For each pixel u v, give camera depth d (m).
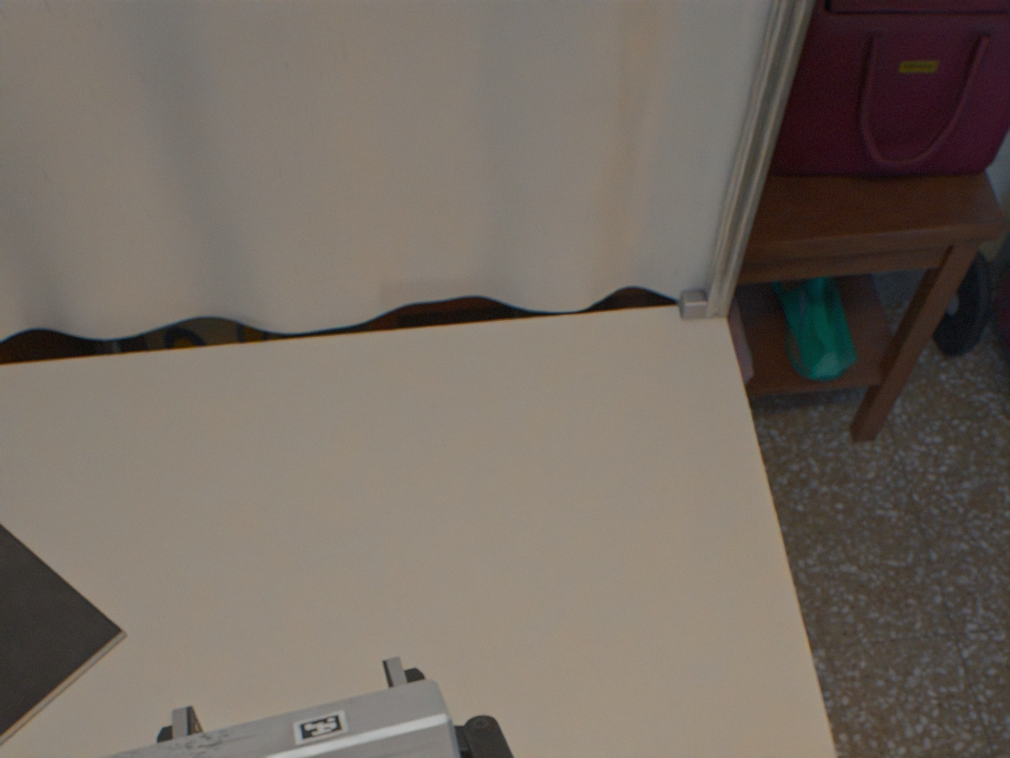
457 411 0.847
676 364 0.863
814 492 1.650
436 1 0.657
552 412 0.846
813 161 1.273
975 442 1.684
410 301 0.887
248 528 0.807
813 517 1.633
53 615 0.768
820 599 1.578
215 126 0.705
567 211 0.791
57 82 0.675
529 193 0.781
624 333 0.876
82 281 0.819
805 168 1.281
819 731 0.741
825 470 1.665
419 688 0.251
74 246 0.787
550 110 0.717
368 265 0.832
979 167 1.281
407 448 0.834
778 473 1.664
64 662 0.753
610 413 0.845
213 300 0.867
